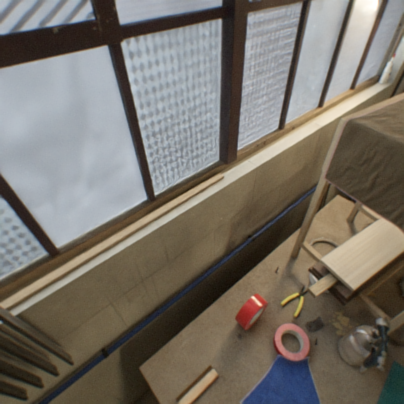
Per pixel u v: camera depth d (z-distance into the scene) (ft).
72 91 1.719
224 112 2.710
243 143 3.346
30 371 2.494
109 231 2.498
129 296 2.930
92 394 3.677
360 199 2.397
